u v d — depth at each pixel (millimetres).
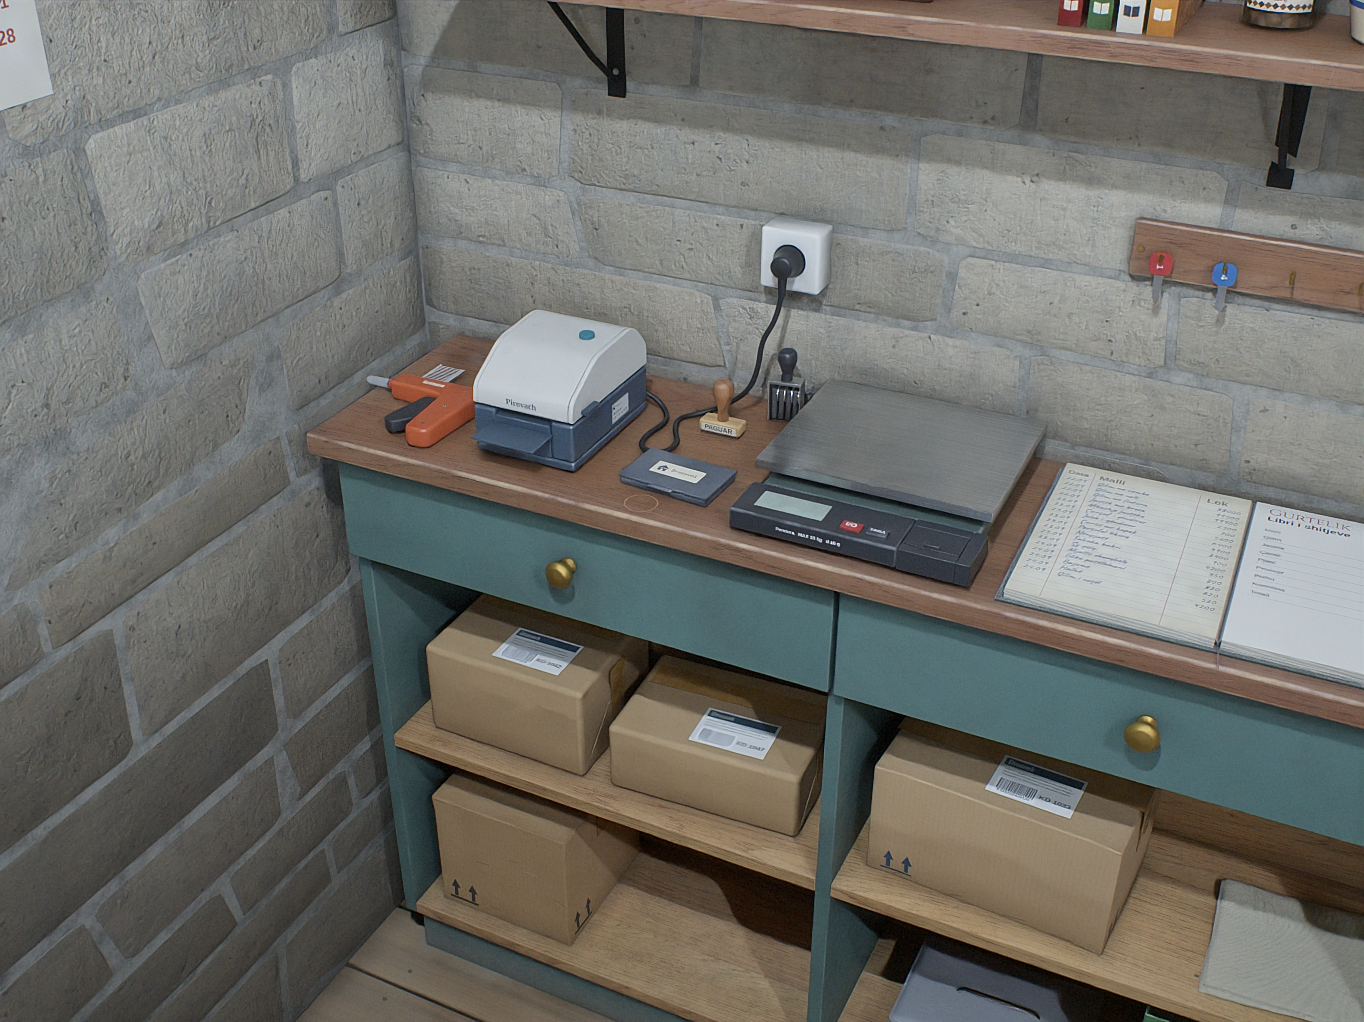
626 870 2234
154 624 1657
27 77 1333
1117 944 1684
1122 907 1734
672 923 2141
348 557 1973
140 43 1445
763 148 1665
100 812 1643
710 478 1623
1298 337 1495
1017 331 1631
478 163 1850
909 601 1466
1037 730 1506
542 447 1655
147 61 1458
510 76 1773
